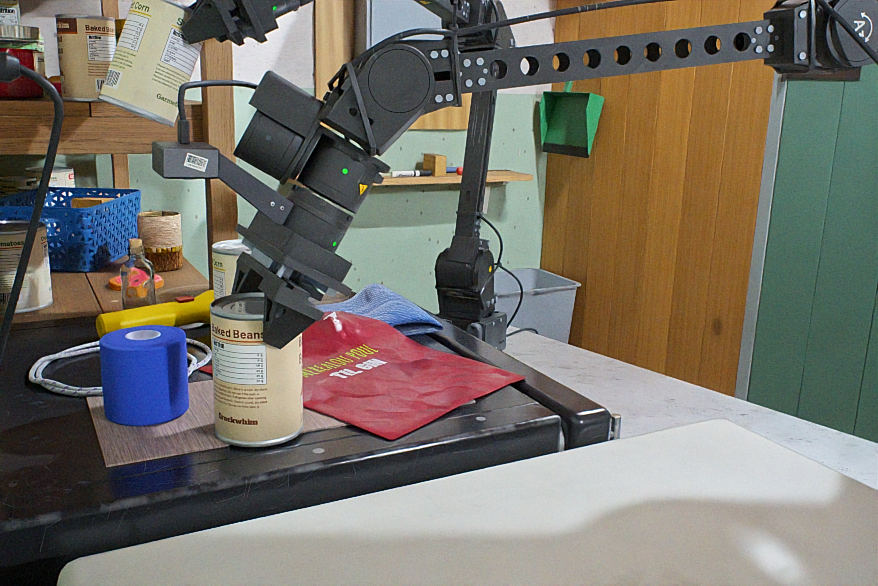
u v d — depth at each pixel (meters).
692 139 2.312
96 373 0.835
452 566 0.501
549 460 0.648
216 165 0.615
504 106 2.810
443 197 2.778
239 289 0.711
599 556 0.517
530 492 0.596
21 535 0.557
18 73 0.591
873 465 1.027
